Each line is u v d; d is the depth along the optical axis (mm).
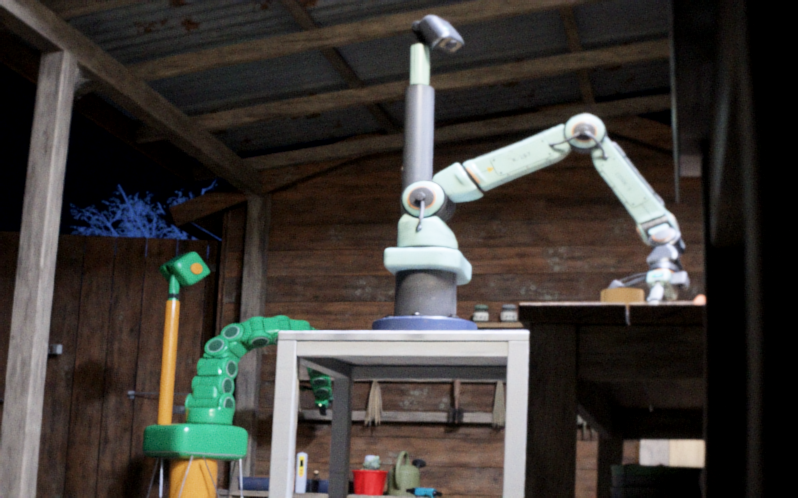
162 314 5854
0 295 5850
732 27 498
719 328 915
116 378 5791
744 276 916
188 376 5802
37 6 3600
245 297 5503
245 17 4117
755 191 318
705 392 912
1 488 3525
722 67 603
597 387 1993
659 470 1668
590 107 5091
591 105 5091
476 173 2061
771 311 308
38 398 3605
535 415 1313
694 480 1674
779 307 308
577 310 1312
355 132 5397
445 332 1871
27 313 3612
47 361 5797
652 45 4420
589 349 1319
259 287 5493
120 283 5876
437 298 2036
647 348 1300
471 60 4644
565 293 5176
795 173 313
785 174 314
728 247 924
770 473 301
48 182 3680
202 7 4006
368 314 5424
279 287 5577
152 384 5790
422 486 5198
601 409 2102
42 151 3709
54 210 3702
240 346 4636
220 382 4532
